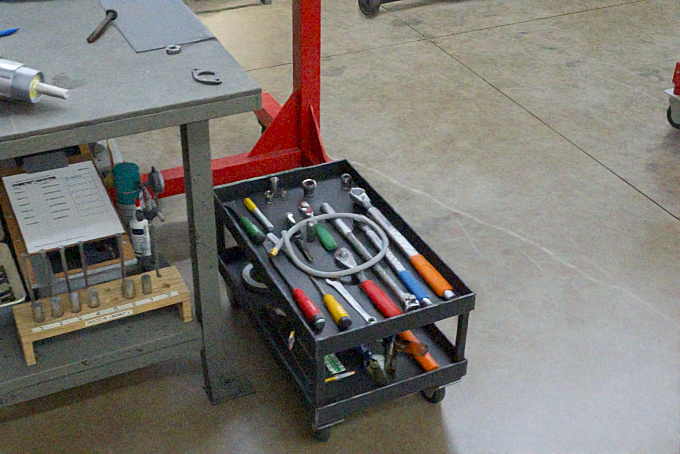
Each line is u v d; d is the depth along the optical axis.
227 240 2.809
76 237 2.169
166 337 2.078
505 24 4.261
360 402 2.057
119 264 2.131
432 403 2.262
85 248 2.230
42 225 2.185
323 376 1.973
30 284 1.991
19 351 2.029
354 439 2.161
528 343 2.450
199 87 1.743
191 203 1.989
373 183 3.096
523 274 2.698
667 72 3.864
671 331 2.501
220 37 4.075
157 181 2.225
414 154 3.261
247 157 2.890
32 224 2.183
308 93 2.834
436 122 3.461
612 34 4.188
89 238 2.171
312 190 2.408
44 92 1.655
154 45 1.894
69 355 2.021
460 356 2.139
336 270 2.166
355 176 2.474
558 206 3.001
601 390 2.310
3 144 1.585
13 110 1.653
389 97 3.624
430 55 3.960
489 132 3.404
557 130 3.427
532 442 2.164
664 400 2.285
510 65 3.892
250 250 2.171
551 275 2.696
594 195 3.061
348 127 3.415
